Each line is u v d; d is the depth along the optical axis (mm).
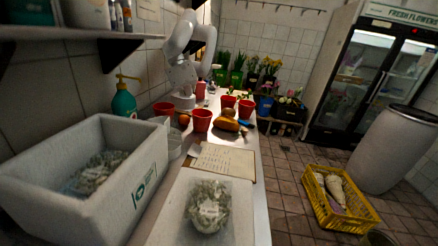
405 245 1193
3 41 178
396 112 1368
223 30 2472
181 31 662
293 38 2351
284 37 2367
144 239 353
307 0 2098
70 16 282
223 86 2720
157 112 758
